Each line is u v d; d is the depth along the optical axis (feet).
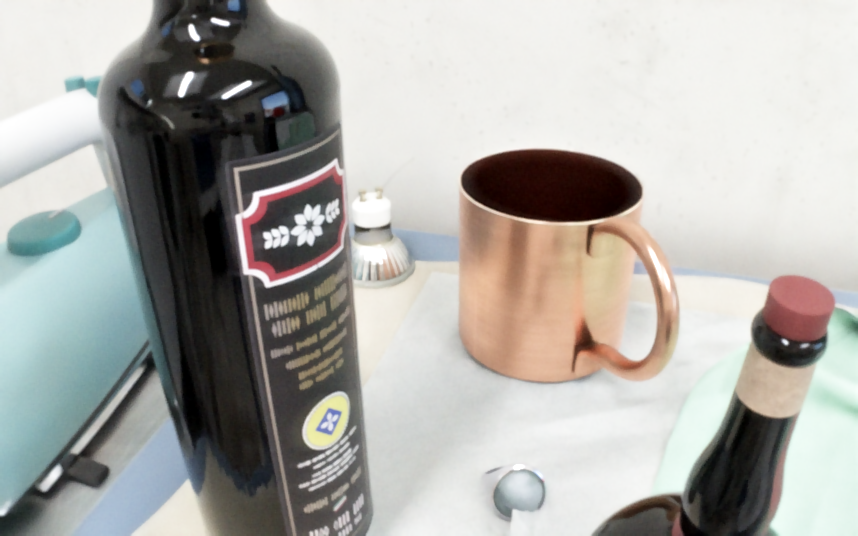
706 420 1.060
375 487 0.976
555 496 0.949
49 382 1.015
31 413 0.974
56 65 1.822
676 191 1.490
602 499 0.944
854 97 1.273
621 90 1.423
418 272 1.469
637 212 1.062
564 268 1.041
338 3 1.512
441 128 1.586
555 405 1.114
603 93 1.438
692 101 1.388
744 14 1.272
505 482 0.893
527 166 1.266
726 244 1.510
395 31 1.507
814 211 1.410
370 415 1.103
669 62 1.365
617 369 1.021
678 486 0.948
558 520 0.911
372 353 1.241
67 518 0.978
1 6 1.782
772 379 0.405
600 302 1.090
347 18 1.524
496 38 1.450
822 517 0.876
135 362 1.246
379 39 1.526
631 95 1.422
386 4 1.483
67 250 1.146
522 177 1.275
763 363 0.406
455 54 1.493
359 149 1.673
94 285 1.156
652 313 1.323
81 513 0.989
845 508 0.885
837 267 1.450
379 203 1.393
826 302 0.385
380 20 1.504
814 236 1.435
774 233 1.463
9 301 1.010
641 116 1.436
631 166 1.495
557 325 1.092
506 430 1.070
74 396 1.069
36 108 1.111
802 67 1.282
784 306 0.384
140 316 1.267
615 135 1.474
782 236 1.460
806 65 1.277
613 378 1.166
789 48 1.273
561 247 1.024
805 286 0.399
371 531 0.908
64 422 1.042
